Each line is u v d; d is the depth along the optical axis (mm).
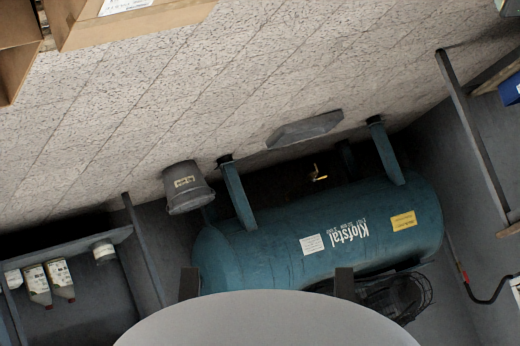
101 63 3742
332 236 5827
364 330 234
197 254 5765
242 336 227
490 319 6556
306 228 5792
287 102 5182
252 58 4319
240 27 3913
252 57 4306
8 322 5693
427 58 5353
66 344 5770
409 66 5376
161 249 6119
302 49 4448
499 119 6082
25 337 5314
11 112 3880
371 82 5407
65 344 5768
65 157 4692
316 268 5785
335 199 5967
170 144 5135
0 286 5555
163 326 237
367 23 4429
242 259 5600
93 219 6027
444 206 6688
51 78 3701
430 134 6642
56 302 5817
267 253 5660
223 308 236
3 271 5370
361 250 5903
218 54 4116
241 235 5673
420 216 6069
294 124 5604
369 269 6002
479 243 6483
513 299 6333
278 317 232
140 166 5328
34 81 3667
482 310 6603
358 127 6329
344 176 6680
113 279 5968
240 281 5592
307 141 6186
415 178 6173
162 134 4913
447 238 6376
